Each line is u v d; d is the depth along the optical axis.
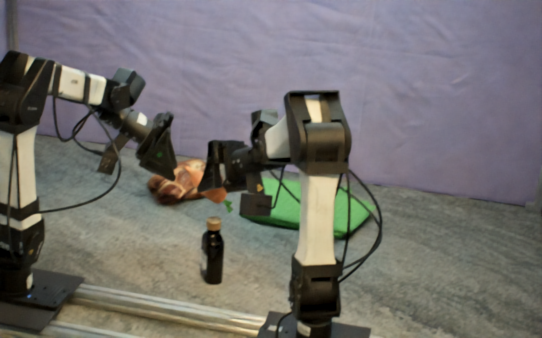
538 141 2.135
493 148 2.168
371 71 2.155
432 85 2.137
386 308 1.695
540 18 2.019
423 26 2.086
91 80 1.594
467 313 1.698
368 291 1.751
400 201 2.181
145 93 2.316
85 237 1.882
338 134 1.372
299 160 1.387
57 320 1.574
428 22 2.079
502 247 1.979
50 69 1.449
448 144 2.187
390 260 1.882
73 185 2.131
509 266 1.895
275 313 1.583
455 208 2.164
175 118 2.329
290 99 1.400
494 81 2.101
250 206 1.692
